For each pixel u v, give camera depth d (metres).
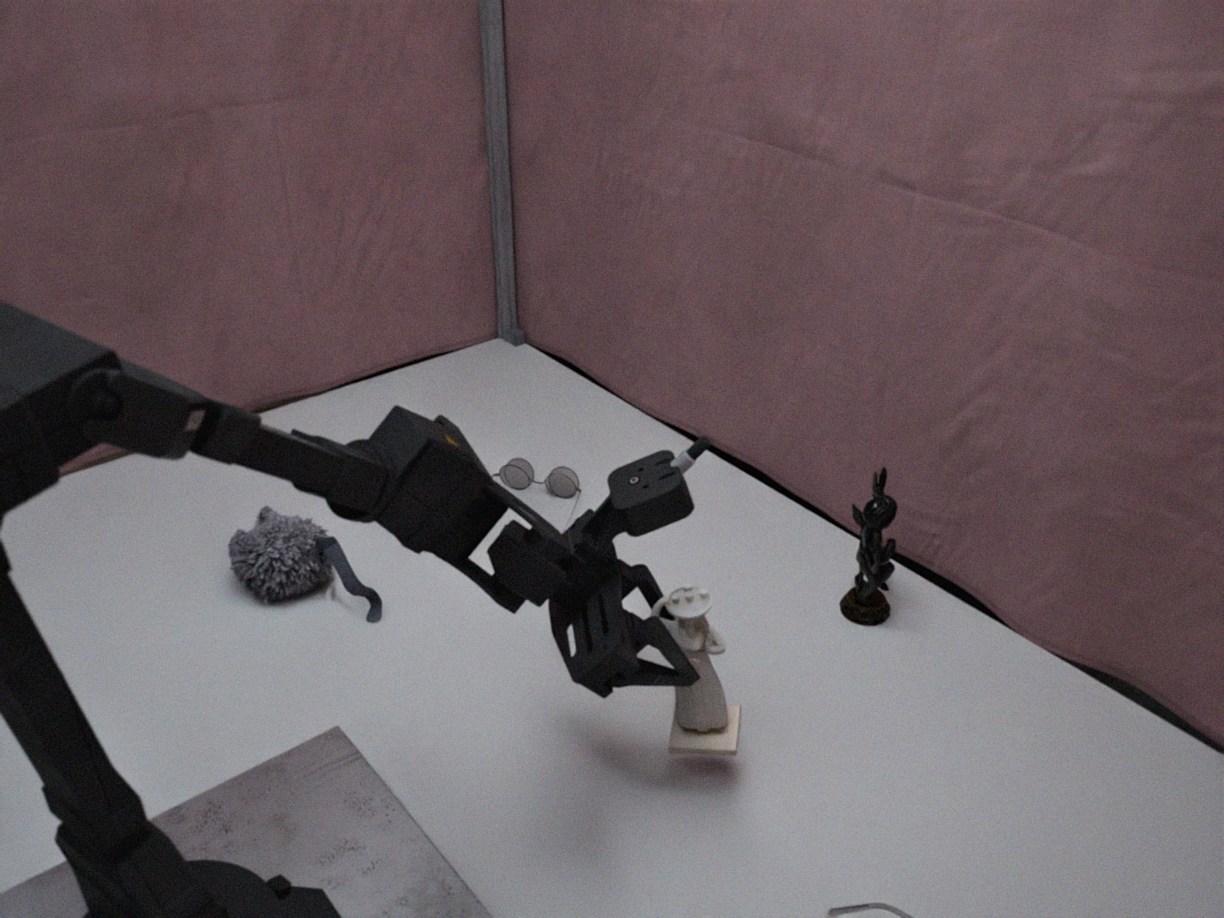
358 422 1.309
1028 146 0.836
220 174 1.196
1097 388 0.842
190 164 1.165
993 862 0.773
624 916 0.736
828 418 1.098
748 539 1.106
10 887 0.755
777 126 1.031
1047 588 0.940
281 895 0.639
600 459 1.238
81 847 0.537
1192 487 0.825
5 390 0.384
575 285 1.377
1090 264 0.817
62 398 0.401
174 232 1.174
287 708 0.902
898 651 0.962
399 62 1.264
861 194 0.972
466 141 1.354
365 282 1.358
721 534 1.113
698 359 1.233
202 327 1.239
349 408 1.339
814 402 1.107
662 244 1.206
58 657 0.955
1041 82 0.810
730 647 0.967
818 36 0.956
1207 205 0.741
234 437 0.494
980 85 0.848
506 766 0.849
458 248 1.413
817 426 1.115
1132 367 0.817
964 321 0.935
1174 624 0.875
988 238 0.890
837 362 1.062
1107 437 0.851
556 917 0.735
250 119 1.185
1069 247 0.831
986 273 0.902
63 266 1.129
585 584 0.719
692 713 0.800
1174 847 0.784
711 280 1.172
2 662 0.442
